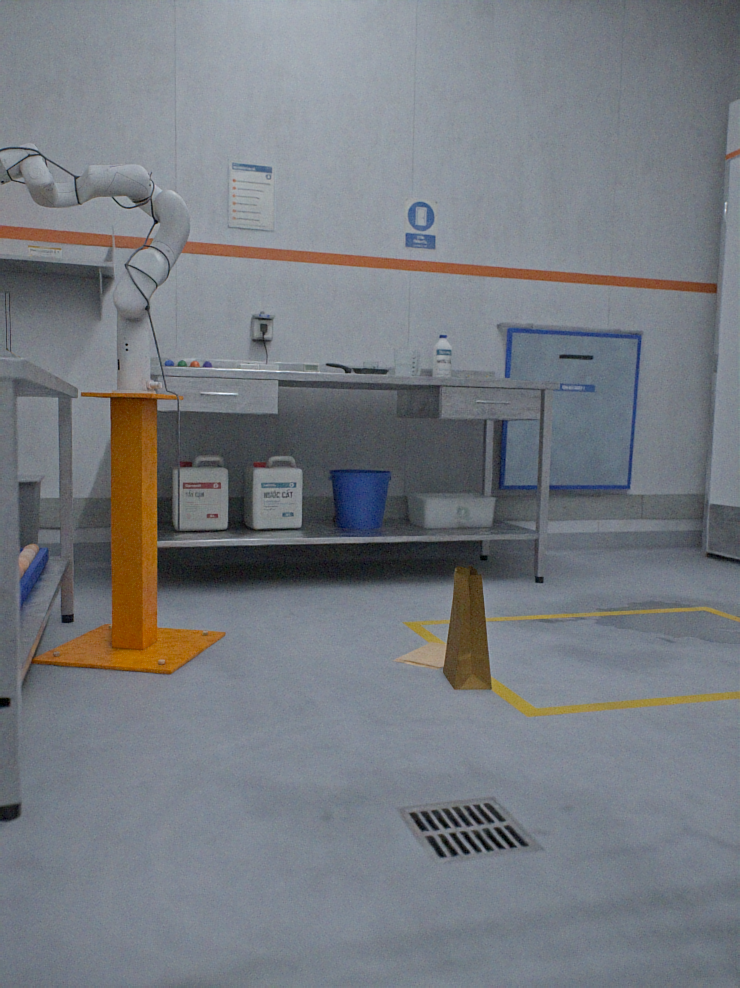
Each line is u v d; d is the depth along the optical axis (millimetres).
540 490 3617
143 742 1776
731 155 4318
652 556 4485
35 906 1182
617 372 4381
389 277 4077
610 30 4291
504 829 1432
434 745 1792
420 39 4011
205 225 3805
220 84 3768
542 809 1506
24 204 3584
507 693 2146
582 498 4495
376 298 4068
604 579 3779
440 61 4050
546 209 4283
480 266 4207
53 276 3642
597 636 2751
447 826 1453
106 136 3652
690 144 4487
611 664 2432
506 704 2064
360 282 4038
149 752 1724
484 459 4185
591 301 4406
